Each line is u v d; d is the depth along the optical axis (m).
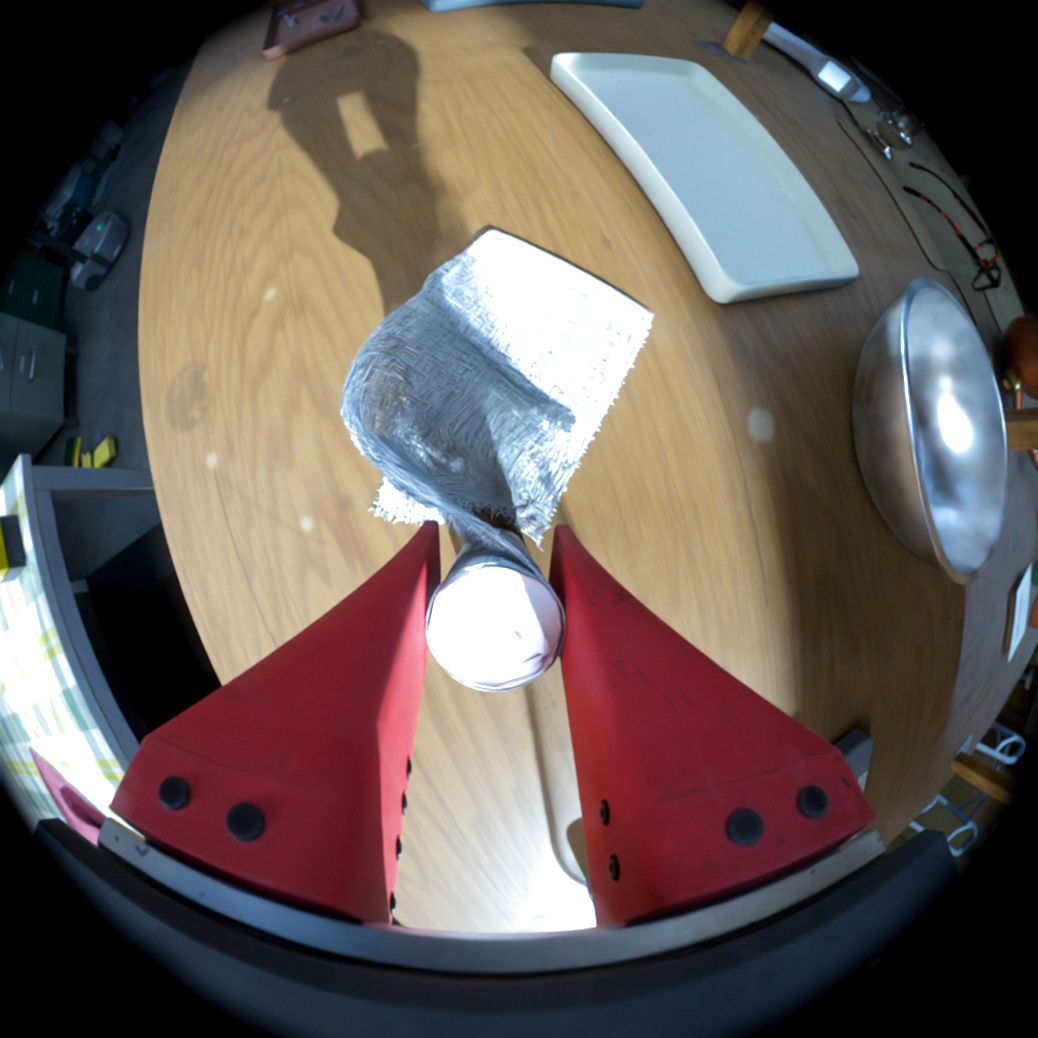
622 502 0.164
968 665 0.192
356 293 0.153
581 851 0.175
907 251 0.164
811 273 0.157
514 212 0.153
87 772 0.240
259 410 0.154
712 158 0.151
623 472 0.163
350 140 0.144
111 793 0.244
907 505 0.116
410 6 0.129
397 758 0.051
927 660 0.184
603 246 0.156
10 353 0.485
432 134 0.147
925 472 0.167
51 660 0.231
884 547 0.174
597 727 0.051
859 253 0.162
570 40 0.142
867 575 0.174
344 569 0.160
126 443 0.962
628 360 0.160
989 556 0.110
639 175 0.146
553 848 0.174
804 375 0.165
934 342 0.134
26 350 0.569
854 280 0.163
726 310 0.161
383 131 0.145
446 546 0.161
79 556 0.968
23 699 0.228
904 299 0.098
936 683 0.188
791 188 0.149
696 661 0.053
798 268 0.157
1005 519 0.186
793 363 0.164
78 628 0.273
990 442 0.121
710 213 0.153
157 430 0.150
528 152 0.151
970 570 0.111
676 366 0.161
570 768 0.171
